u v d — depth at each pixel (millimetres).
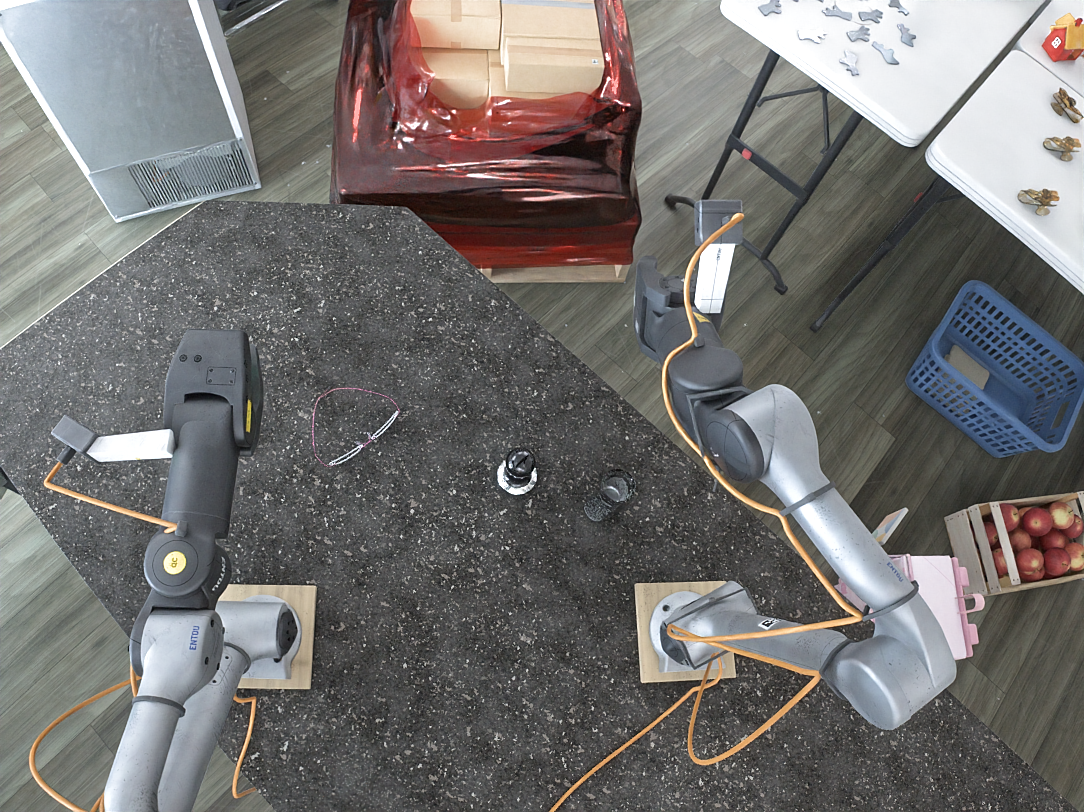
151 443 661
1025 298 2492
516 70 1836
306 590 935
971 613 1991
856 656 535
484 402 1082
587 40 1879
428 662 928
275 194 2276
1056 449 1960
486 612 962
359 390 1066
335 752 870
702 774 910
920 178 2659
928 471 2158
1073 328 2469
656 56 2738
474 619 957
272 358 1070
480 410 1077
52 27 1504
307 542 970
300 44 2554
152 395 1024
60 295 2048
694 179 2503
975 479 2167
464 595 968
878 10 1707
